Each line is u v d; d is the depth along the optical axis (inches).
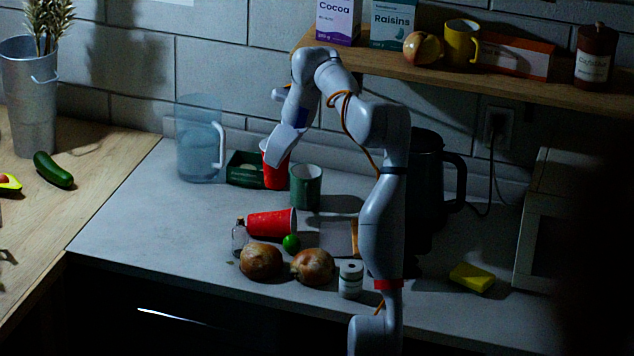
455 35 107.29
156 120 130.05
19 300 103.85
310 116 107.73
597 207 7.54
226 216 117.02
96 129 130.93
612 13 109.27
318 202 118.91
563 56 112.47
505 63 108.05
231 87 125.27
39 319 111.86
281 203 119.48
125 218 115.93
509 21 112.73
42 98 121.34
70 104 132.45
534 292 108.21
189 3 121.83
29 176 121.87
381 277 93.47
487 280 107.38
